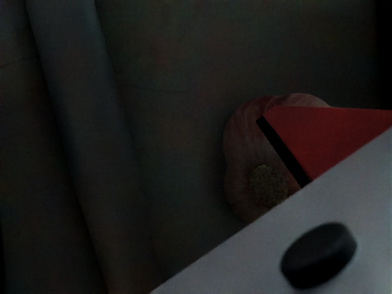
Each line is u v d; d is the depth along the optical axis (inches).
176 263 13.82
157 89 13.09
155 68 13.01
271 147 12.48
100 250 12.45
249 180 12.80
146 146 13.23
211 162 13.64
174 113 13.26
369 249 2.65
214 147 13.61
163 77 13.08
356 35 14.01
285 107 7.22
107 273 12.56
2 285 12.08
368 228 2.77
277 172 12.50
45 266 13.10
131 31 12.76
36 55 12.38
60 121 12.06
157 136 13.25
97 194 12.13
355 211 2.92
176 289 3.28
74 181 12.25
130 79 12.91
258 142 12.61
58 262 13.16
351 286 2.54
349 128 5.72
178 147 13.40
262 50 13.52
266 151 12.55
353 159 3.29
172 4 12.88
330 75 14.01
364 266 2.59
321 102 12.47
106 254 12.44
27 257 12.98
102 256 12.48
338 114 6.14
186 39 13.07
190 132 13.42
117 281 12.55
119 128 12.15
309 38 13.75
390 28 13.44
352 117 5.88
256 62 13.53
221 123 13.56
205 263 3.32
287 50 13.66
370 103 14.37
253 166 12.73
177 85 13.18
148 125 13.16
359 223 2.83
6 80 12.31
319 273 2.63
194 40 13.12
